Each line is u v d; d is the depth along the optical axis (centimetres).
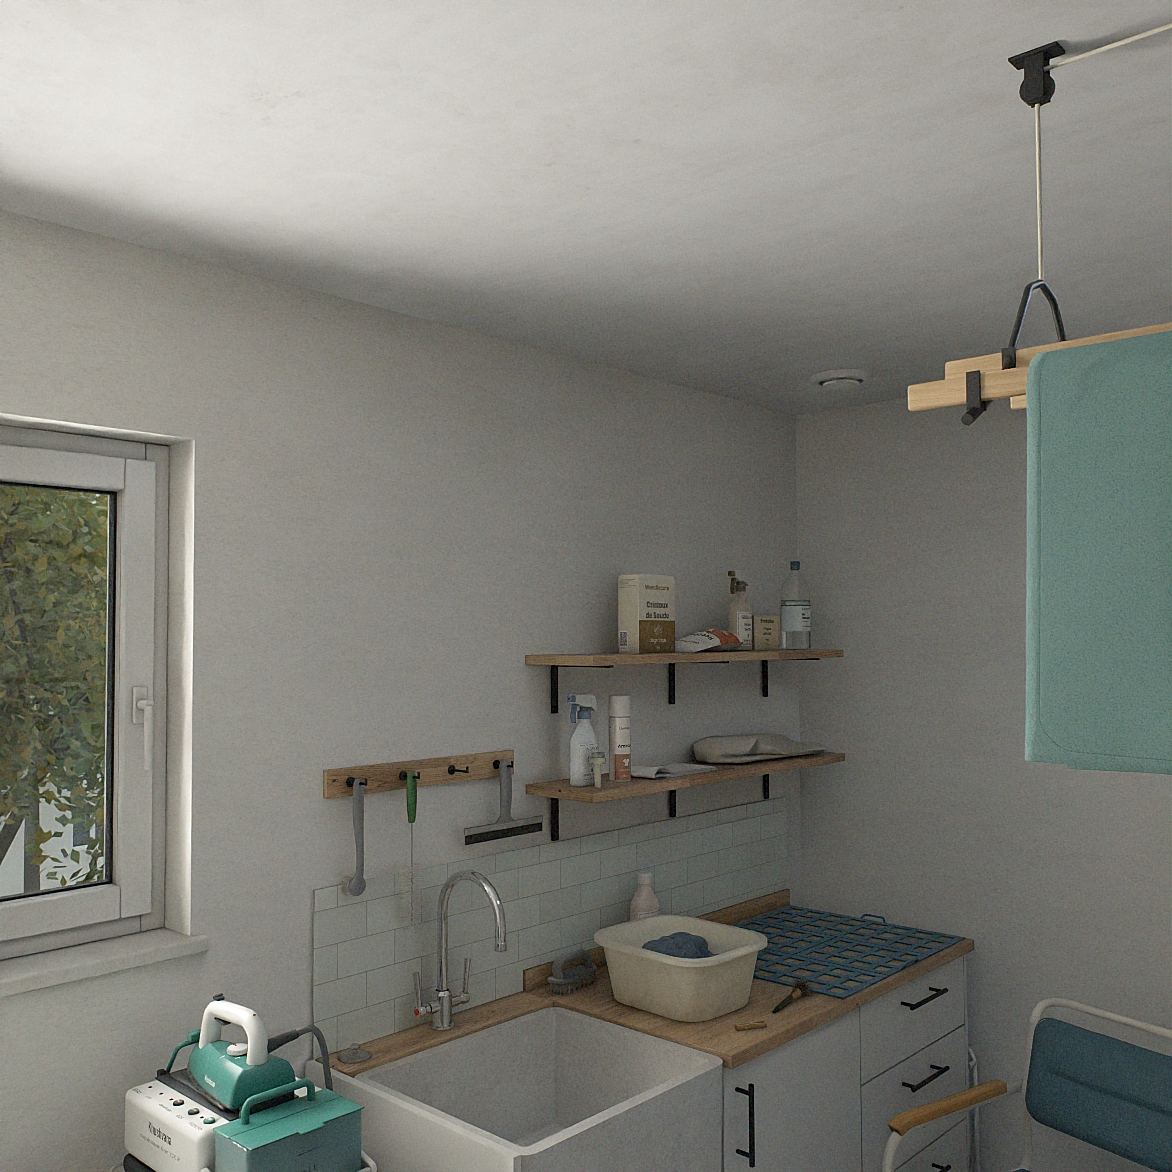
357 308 244.1
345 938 235.7
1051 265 222.2
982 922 325.5
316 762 233.0
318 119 157.9
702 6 129.9
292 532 230.5
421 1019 249.7
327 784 232.5
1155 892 294.1
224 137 163.5
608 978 282.4
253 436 224.5
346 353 241.6
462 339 266.1
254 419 224.8
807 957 298.3
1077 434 113.7
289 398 230.9
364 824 241.4
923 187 183.0
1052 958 311.7
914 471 343.6
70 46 138.1
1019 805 319.0
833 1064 264.2
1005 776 322.0
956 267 223.1
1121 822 300.2
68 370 198.0
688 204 189.8
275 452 228.1
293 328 232.1
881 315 256.6
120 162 171.9
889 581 348.4
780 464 365.7
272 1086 183.1
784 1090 248.8
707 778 292.8
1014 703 320.7
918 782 340.1
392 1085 227.0
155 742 217.6
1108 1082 256.1
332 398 238.6
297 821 229.3
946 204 190.3
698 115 157.2
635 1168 208.5
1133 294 241.5
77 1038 195.7
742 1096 237.1
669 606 296.8
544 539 284.4
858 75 146.1
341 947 234.9
